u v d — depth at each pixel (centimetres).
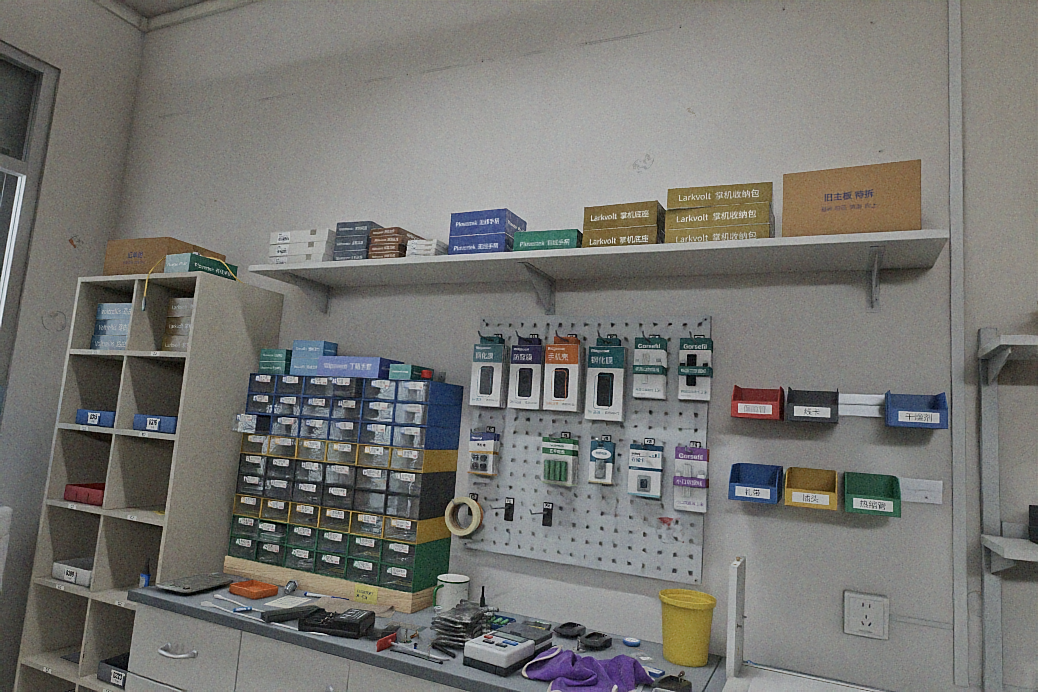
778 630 153.0
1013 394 140.7
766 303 164.4
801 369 158.9
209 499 205.6
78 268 265.4
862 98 161.9
